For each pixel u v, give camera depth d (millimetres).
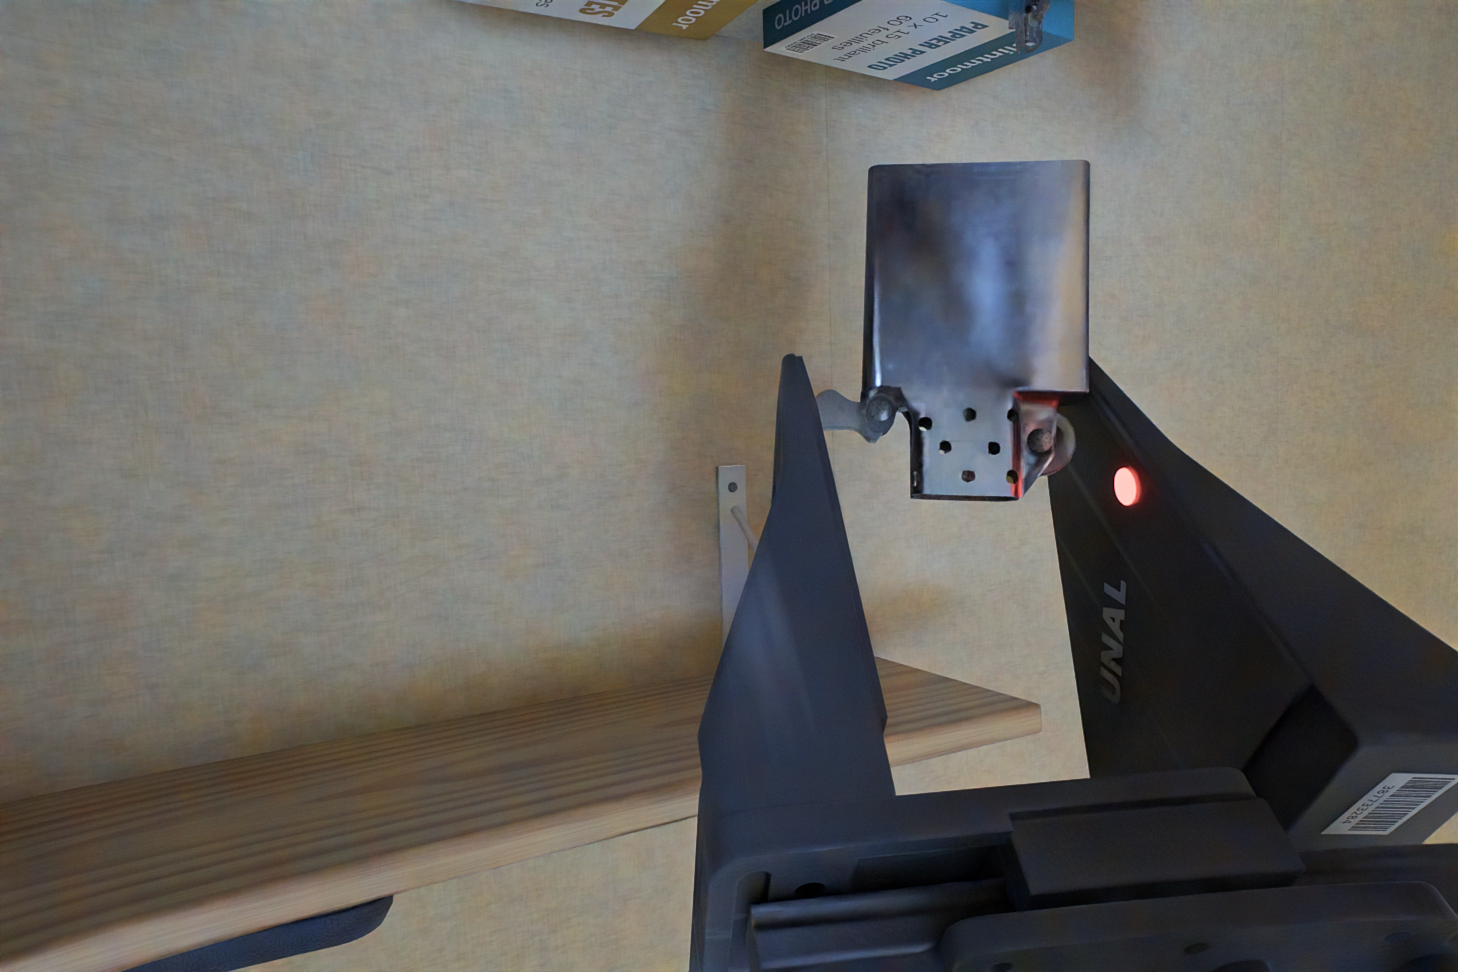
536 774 518
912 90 786
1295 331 1036
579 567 665
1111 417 159
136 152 537
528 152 638
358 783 516
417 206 606
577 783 503
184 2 546
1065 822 111
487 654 637
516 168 635
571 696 666
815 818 109
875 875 117
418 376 610
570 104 651
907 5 577
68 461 527
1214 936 104
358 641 599
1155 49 918
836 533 138
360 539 597
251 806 491
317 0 576
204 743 562
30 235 517
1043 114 855
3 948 375
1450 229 1157
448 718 626
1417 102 1113
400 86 599
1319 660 127
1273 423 1024
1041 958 103
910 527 802
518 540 644
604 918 683
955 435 161
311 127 577
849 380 767
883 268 165
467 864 445
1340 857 117
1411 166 1116
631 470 681
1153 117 921
